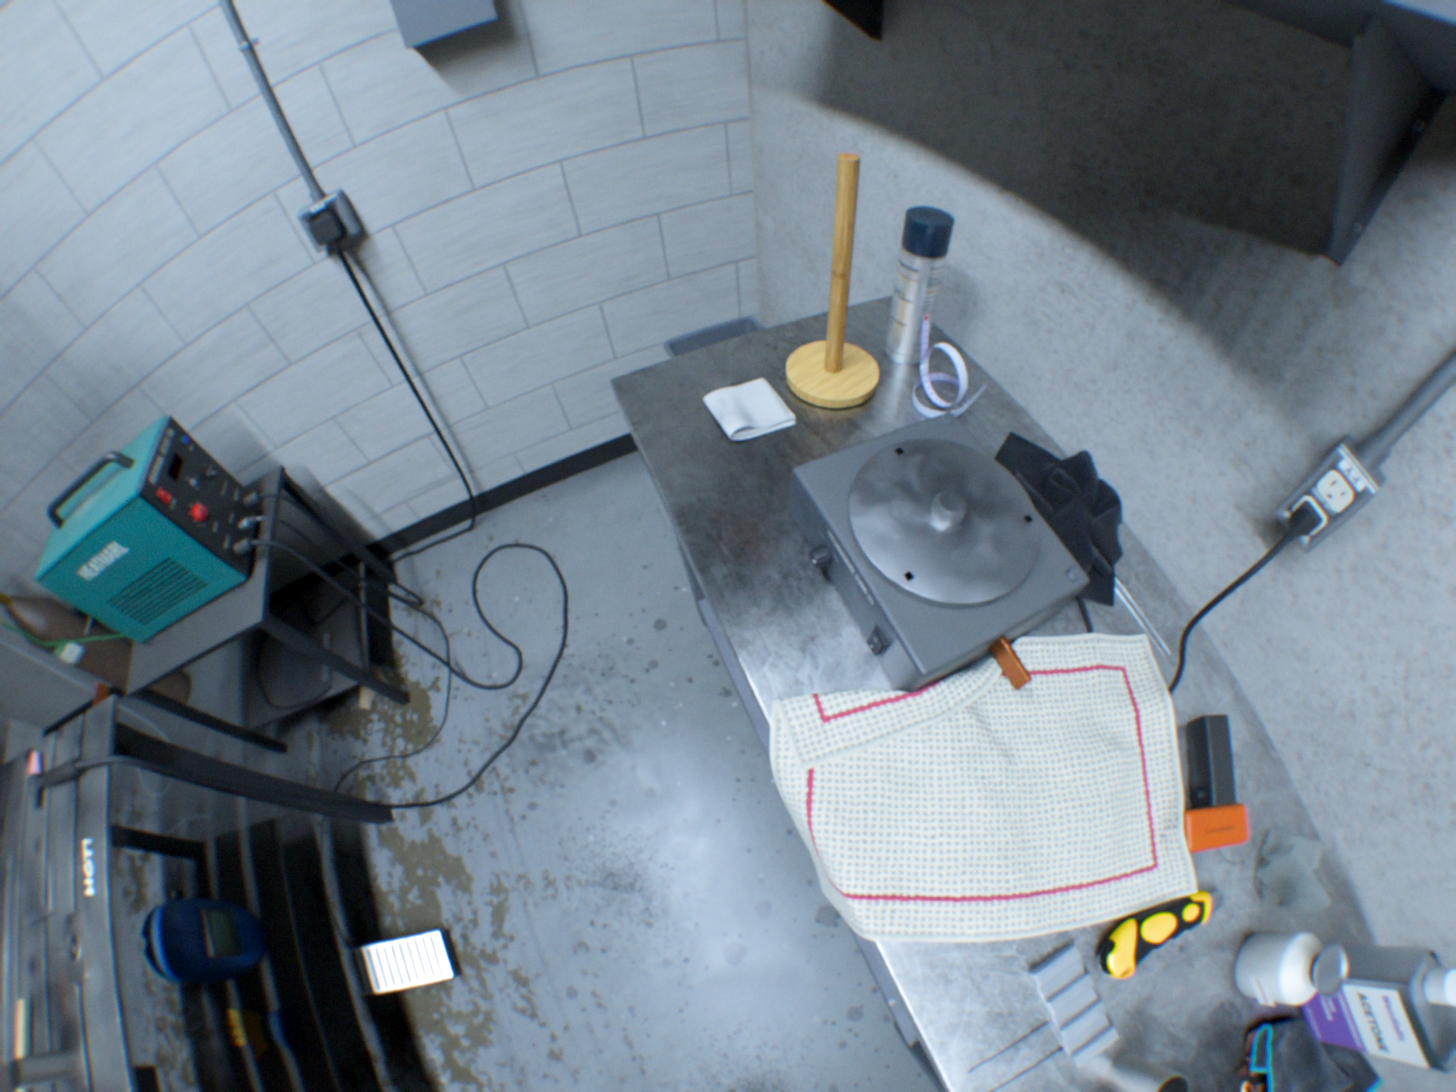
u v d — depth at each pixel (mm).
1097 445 612
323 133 677
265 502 1065
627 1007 1000
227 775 734
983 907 390
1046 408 678
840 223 527
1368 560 285
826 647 546
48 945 294
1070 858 403
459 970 1033
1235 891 352
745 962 1046
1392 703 270
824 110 792
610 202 1097
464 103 772
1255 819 384
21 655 1000
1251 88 211
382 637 1547
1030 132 464
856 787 469
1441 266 143
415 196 886
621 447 1798
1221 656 485
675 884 1152
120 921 982
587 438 1700
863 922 408
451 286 1099
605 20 733
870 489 520
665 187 1116
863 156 774
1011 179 534
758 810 1230
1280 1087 207
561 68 791
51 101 288
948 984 369
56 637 904
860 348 781
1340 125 163
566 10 688
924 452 539
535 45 729
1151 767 435
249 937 823
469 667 1476
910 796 460
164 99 430
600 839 1216
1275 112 205
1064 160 447
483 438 1514
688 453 693
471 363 1296
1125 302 475
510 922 1111
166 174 537
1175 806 394
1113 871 393
